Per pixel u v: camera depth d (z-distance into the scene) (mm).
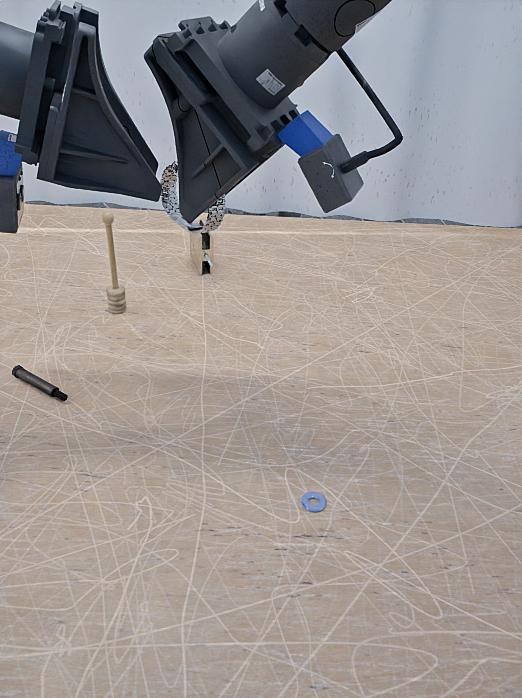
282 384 592
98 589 408
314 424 548
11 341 631
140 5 770
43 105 434
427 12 767
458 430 550
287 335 661
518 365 634
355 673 370
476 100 833
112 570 420
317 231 878
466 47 802
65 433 526
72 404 556
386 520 465
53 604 398
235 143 430
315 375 606
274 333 663
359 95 835
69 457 503
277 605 404
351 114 849
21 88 412
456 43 799
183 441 524
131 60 807
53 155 417
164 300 708
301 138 436
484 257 833
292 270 780
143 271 762
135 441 521
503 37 786
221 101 426
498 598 415
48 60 423
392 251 836
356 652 381
